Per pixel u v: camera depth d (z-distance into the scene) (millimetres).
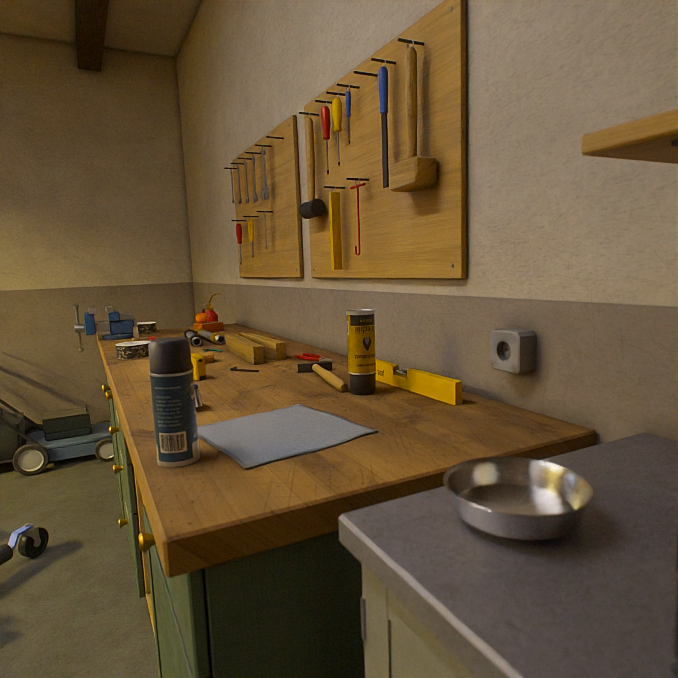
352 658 732
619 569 464
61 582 2019
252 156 2255
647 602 418
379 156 1411
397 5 1307
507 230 1048
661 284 781
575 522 504
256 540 635
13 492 2886
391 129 1348
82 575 2062
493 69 1040
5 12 3038
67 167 3532
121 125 3651
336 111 1513
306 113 1700
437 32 1151
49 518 2559
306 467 780
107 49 3561
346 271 1648
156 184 3795
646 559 477
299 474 754
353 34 1511
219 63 2774
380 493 710
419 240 1284
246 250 2589
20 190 3427
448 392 1102
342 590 711
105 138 3615
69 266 3603
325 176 1718
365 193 1497
